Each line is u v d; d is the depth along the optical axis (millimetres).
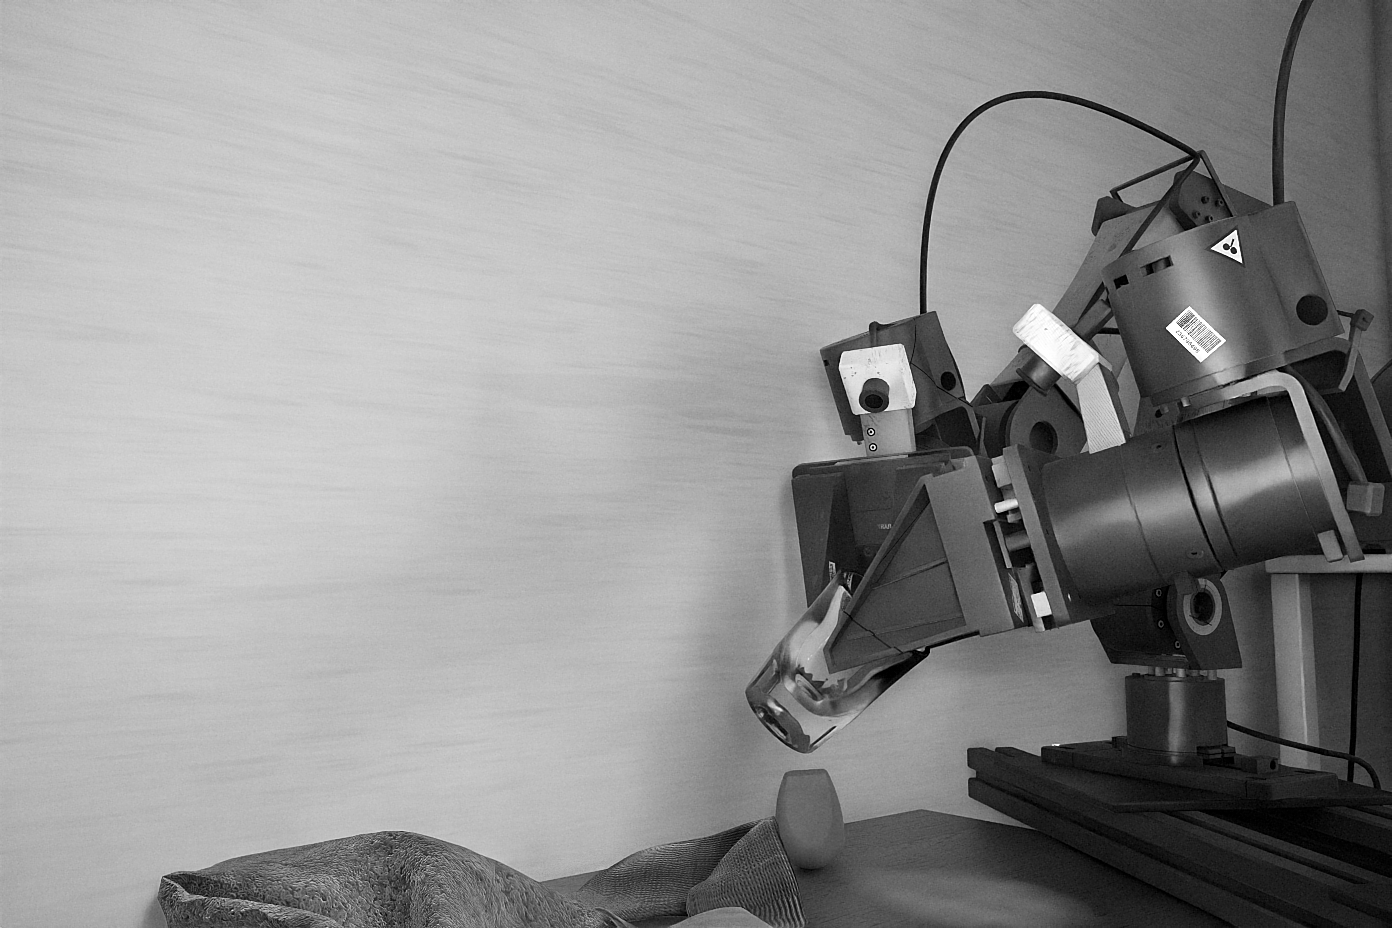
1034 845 873
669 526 974
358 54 838
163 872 725
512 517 886
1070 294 890
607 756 922
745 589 1019
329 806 788
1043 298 1306
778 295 1066
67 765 697
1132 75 1444
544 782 887
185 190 760
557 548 908
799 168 1093
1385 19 1859
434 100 871
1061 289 1327
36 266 705
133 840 716
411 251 851
